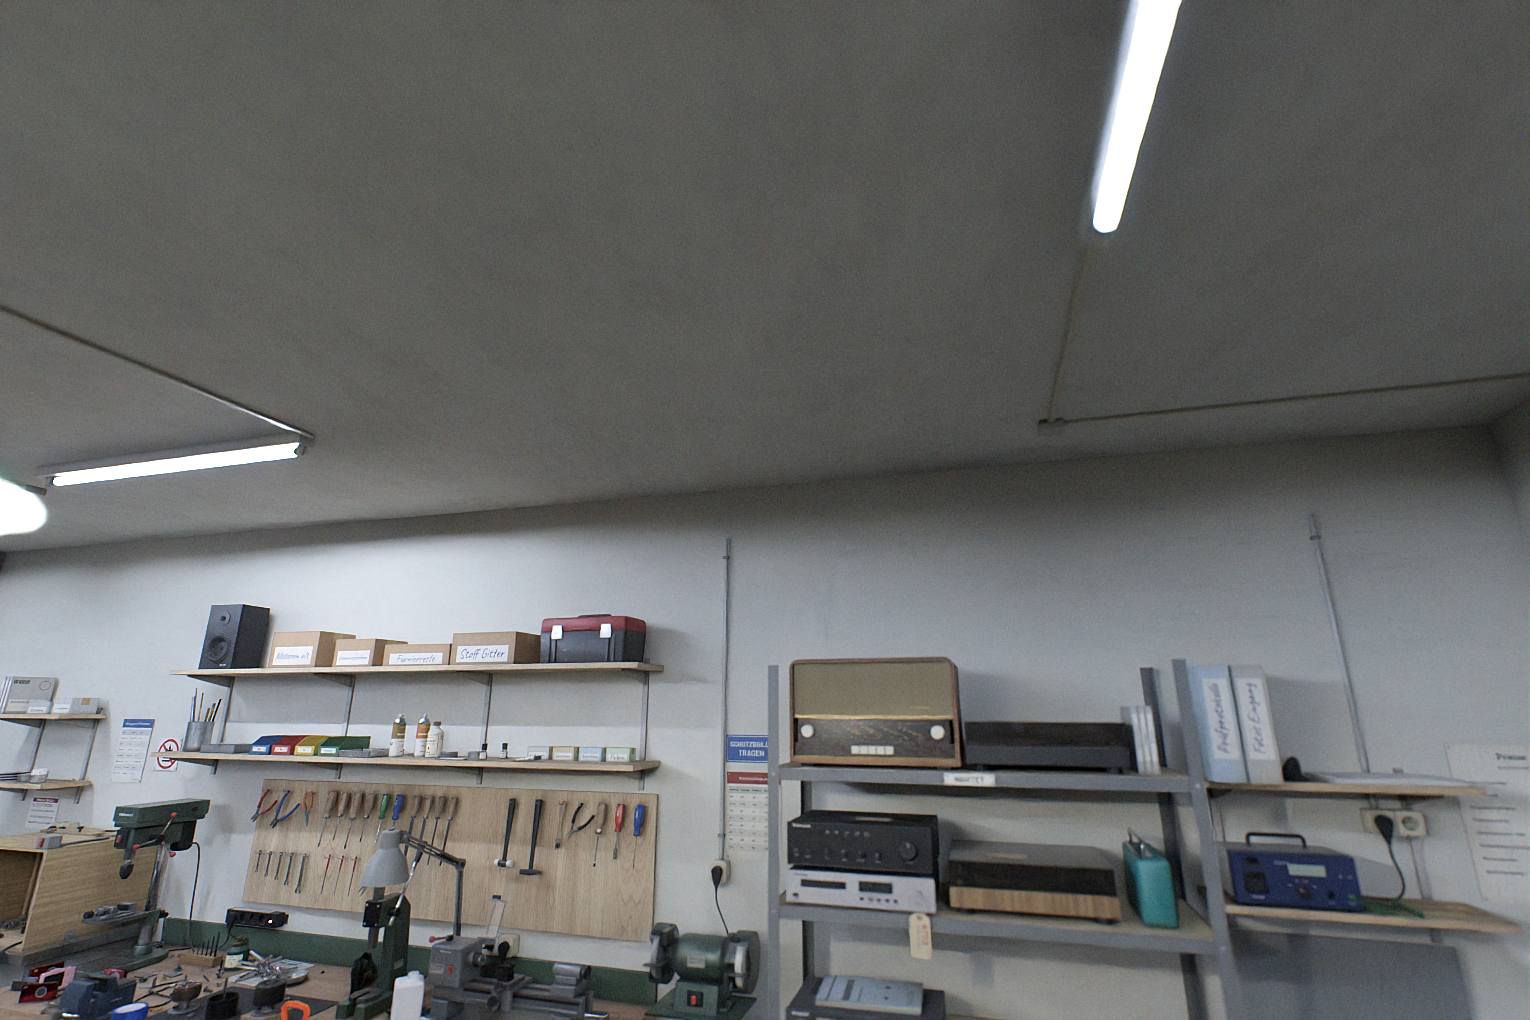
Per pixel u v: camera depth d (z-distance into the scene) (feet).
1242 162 3.956
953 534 8.847
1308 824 7.093
